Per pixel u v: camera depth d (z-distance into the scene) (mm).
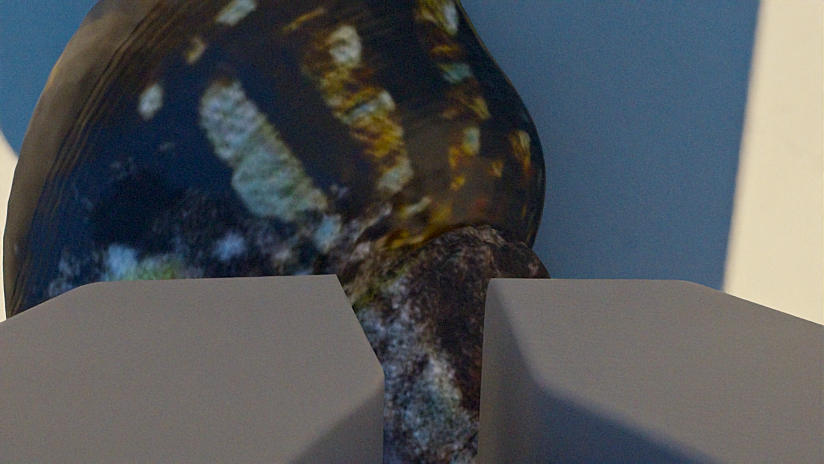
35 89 193
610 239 177
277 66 157
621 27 167
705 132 169
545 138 175
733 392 92
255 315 105
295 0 159
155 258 156
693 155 170
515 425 103
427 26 166
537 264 170
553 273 181
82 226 158
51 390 91
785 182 168
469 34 171
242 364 95
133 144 156
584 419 90
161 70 156
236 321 104
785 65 163
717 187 171
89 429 85
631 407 89
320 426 85
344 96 159
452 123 162
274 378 93
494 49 173
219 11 157
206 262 155
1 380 92
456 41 168
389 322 158
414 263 160
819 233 169
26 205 162
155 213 156
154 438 83
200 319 104
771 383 93
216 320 104
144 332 102
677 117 169
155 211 156
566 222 178
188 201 156
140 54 157
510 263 166
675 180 172
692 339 102
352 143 157
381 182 157
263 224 155
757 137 167
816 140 165
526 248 170
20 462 80
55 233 159
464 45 169
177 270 156
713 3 163
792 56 162
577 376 94
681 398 90
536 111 174
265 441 83
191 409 88
